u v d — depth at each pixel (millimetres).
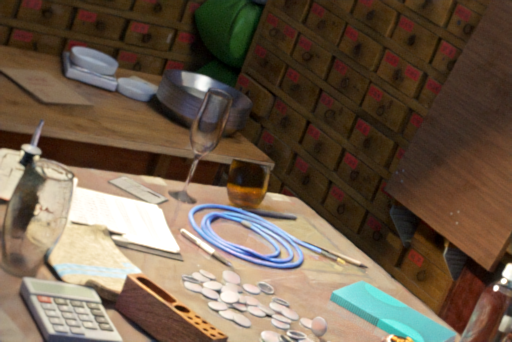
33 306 1871
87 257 2088
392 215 3652
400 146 3809
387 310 2376
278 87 4269
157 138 3189
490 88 3449
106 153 3266
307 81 4152
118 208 2359
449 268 3514
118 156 3290
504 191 3337
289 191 4160
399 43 3849
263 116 4297
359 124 3943
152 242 2271
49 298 1893
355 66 3986
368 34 3954
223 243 2397
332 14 4089
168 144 3178
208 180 3482
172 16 4566
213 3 4532
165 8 4536
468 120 3475
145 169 3354
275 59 4282
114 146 3084
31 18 4277
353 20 4011
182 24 4603
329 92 4066
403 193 3574
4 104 2992
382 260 3822
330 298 2361
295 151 4166
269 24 4326
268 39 4323
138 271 2124
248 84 4346
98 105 3252
